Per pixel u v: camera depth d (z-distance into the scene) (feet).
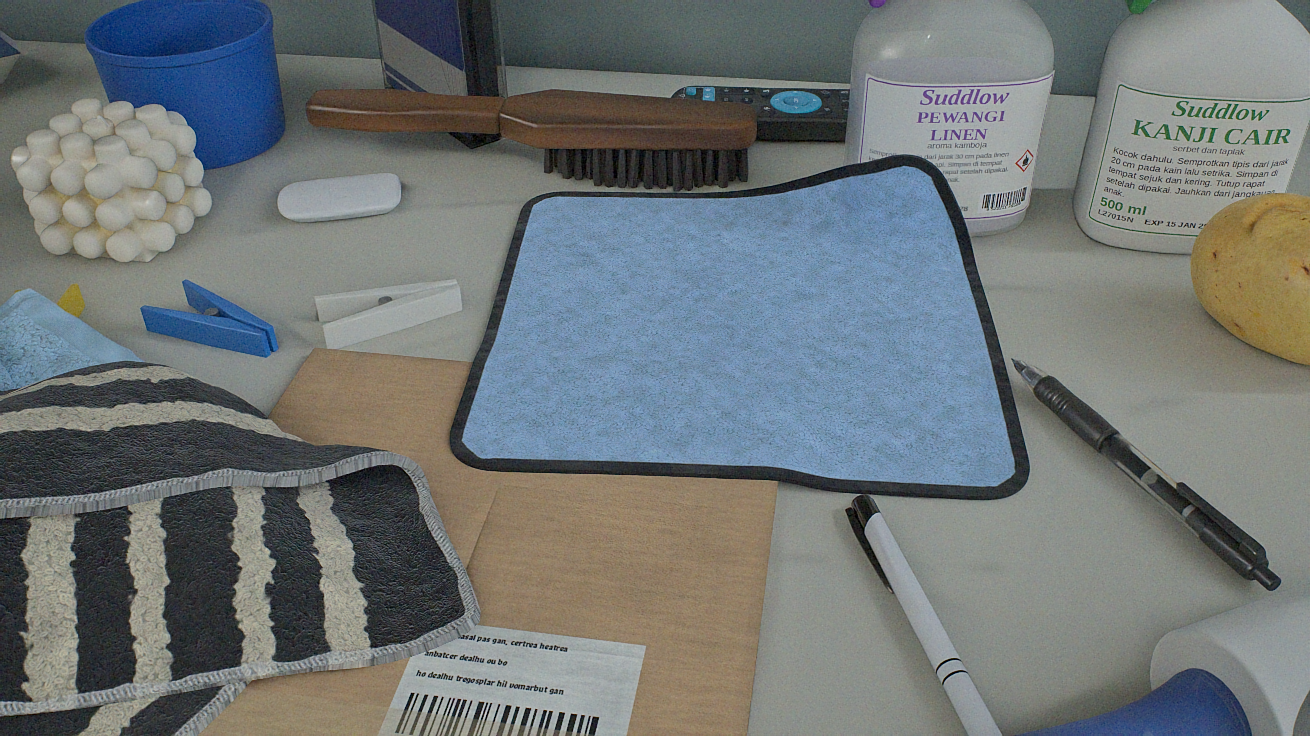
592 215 2.062
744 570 1.382
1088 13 2.397
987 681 1.271
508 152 2.277
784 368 1.698
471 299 1.871
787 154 2.260
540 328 1.789
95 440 1.343
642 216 2.057
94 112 1.975
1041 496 1.500
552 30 2.588
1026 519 1.467
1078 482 1.520
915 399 1.644
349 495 1.462
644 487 1.497
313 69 2.606
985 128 1.880
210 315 1.772
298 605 1.278
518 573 1.382
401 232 2.039
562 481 1.508
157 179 1.951
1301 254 1.588
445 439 1.576
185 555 1.272
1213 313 1.743
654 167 2.144
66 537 1.252
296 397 1.651
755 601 1.344
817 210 2.042
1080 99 2.446
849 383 1.674
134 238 1.928
